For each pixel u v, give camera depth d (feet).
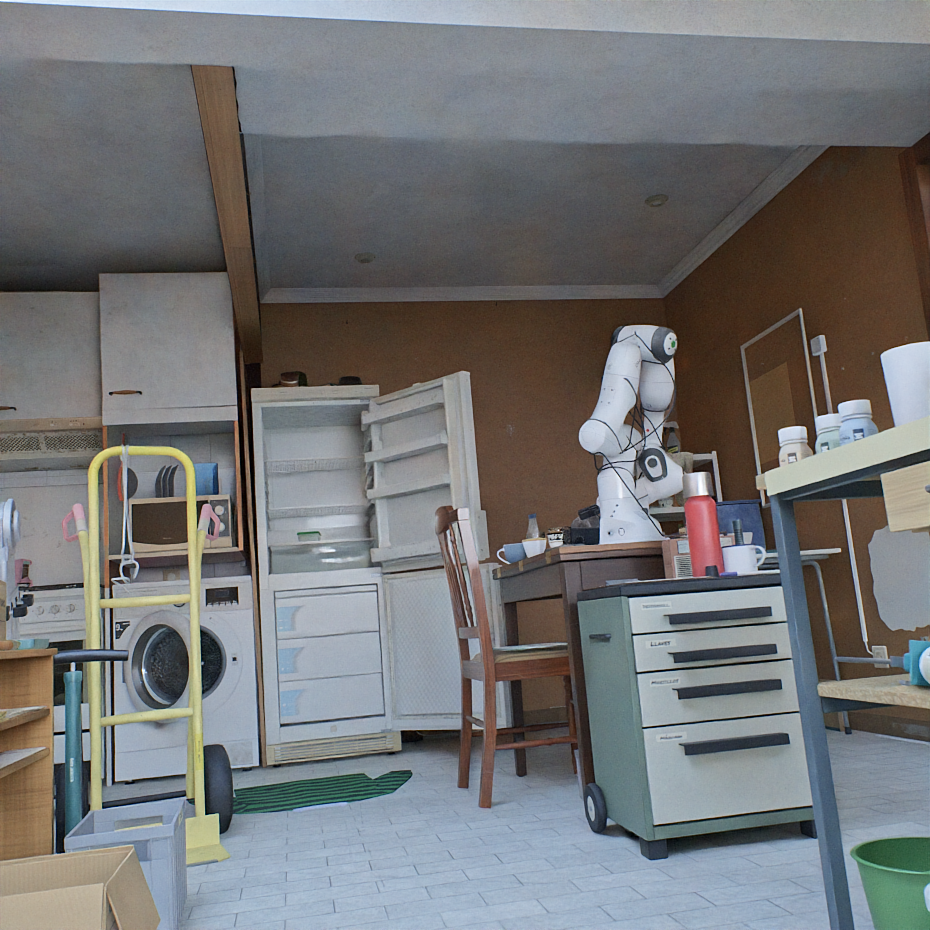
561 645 9.794
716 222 15.297
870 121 10.290
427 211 14.007
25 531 15.139
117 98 10.534
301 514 15.728
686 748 6.951
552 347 17.564
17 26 7.175
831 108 9.944
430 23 7.516
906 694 3.849
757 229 14.550
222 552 13.995
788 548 4.603
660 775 6.991
